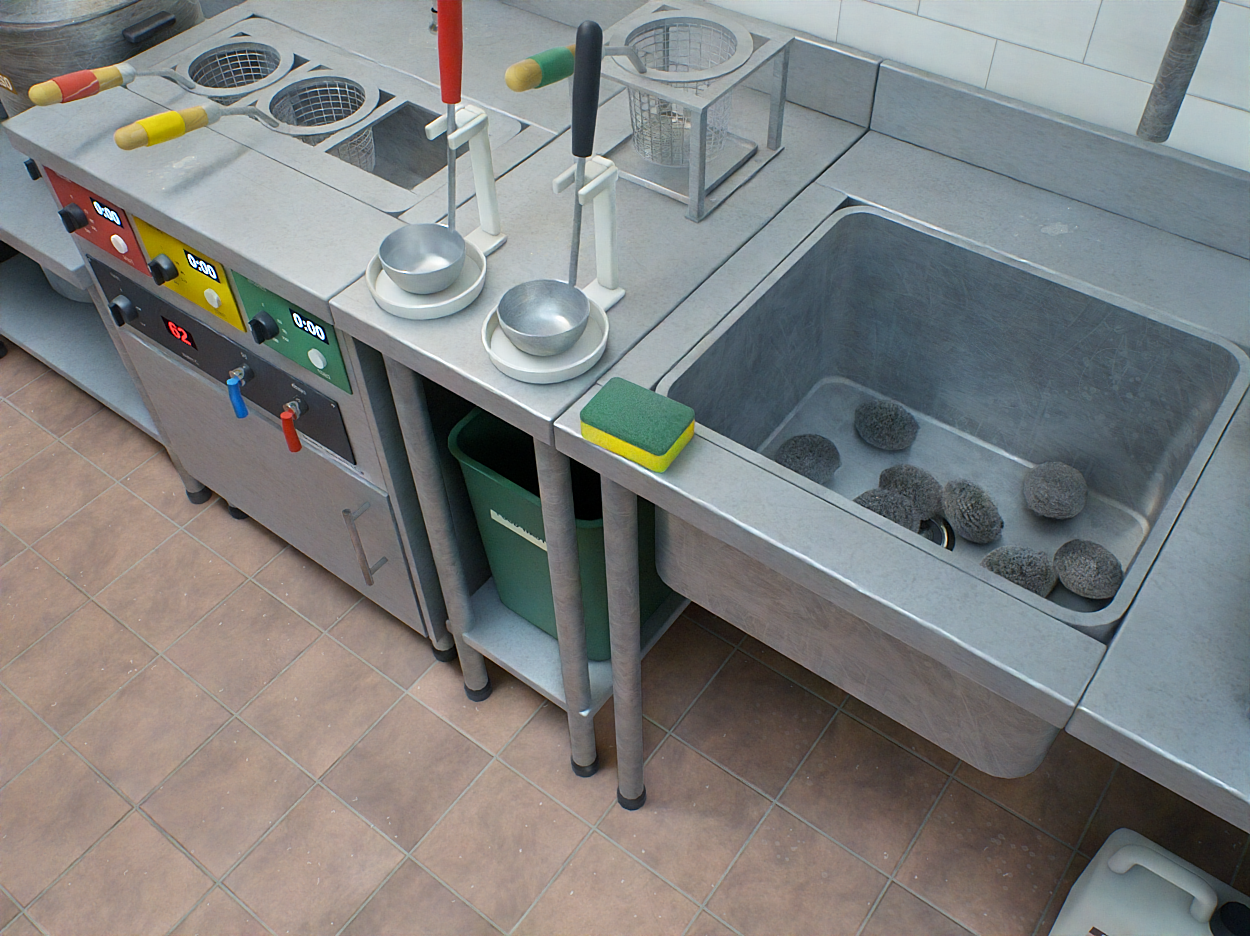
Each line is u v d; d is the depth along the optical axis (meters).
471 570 1.744
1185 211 1.221
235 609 1.971
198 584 2.010
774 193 1.320
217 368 1.588
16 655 1.919
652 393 1.053
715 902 1.604
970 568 0.947
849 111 1.408
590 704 1.600
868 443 1.413
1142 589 0.928
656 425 1.025
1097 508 1.332
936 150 1.366
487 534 1.567
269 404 1.550
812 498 1.003
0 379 2.392
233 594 1.993
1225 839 1.645
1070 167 1.272
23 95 1.652
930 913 1.585
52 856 1.677
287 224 1.305
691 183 1.254
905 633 0.933
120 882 1.647
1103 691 0.864
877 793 1.708
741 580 1.177
